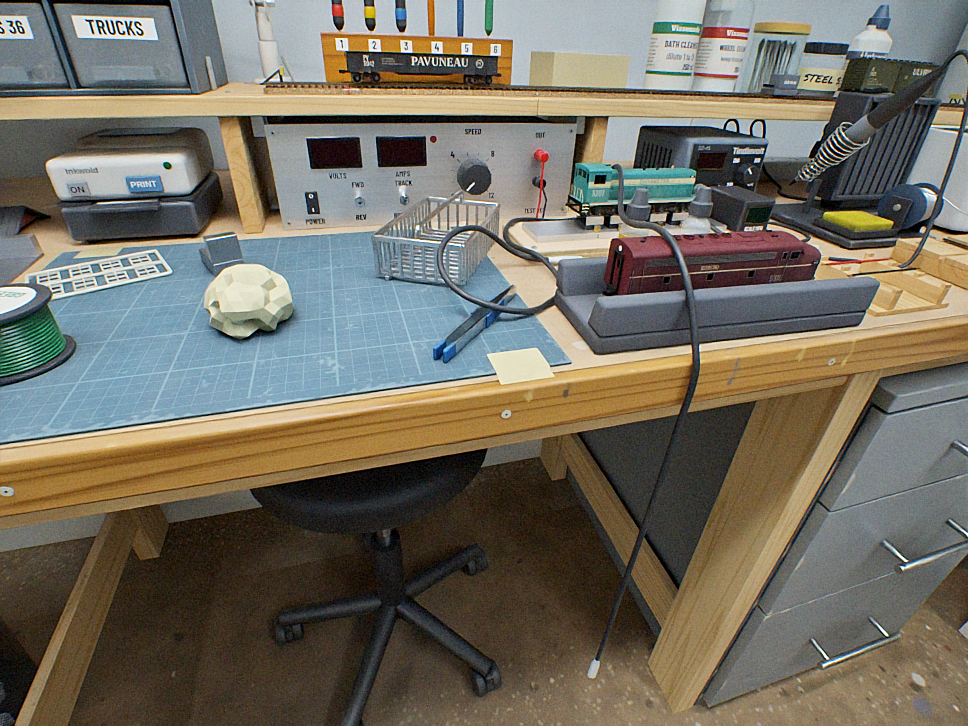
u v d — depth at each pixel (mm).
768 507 571
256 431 264
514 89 535
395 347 331
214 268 413
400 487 544
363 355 321
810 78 701
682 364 331
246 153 489
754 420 576
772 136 1049
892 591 761
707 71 660
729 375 350
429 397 289
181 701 817
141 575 1011
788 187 823
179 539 1090
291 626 889
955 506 647
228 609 959
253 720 799
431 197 514
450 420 298
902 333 385
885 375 472
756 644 703
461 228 403
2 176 713
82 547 1060
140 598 968
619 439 991
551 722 815
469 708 829
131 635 906
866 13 959
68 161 443
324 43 503
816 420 494
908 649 930
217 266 414
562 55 576
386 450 297
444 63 499
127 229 481
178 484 267
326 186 524
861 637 850
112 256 453
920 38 1022
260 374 299
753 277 363
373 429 285
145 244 489
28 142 702
